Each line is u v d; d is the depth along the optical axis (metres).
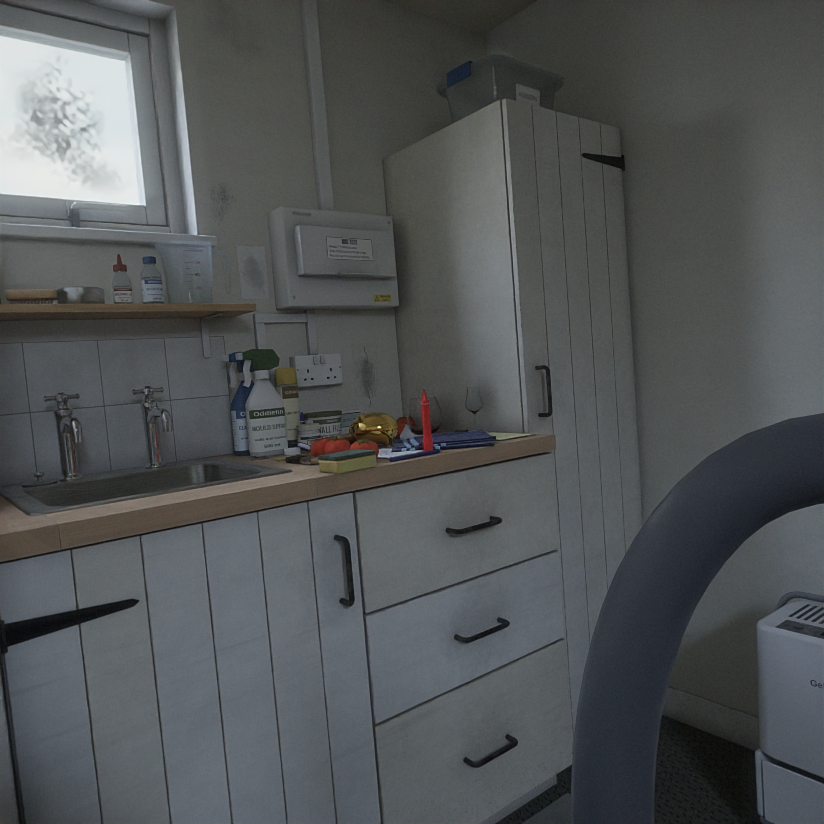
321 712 1.239
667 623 0.270
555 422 1.753
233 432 1.687
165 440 1.648
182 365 1.673
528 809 1.636
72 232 1.496
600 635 0.284
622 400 1.929
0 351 1.437
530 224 1.693
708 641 1.884
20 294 1.375
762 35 1.613
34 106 1.574
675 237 1.839
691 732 1.909
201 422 1.703
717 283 1.760
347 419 1.889
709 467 0.264
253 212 1.794
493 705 1.505
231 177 1.757
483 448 1.470
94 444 1.550
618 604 0.279
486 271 1.747
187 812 1.088
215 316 1.659
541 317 1.719
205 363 1.709
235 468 1.451
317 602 1.233
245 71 1.780
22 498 1.228
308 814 1.223
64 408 1.433
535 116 1.703
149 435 1.542
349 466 1.250
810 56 1.537
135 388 1.605
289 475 1.268
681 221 1.820
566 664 1.657
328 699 1.248
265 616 1.170
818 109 1.536
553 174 1.745
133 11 1.670
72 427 1.351
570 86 2.056
